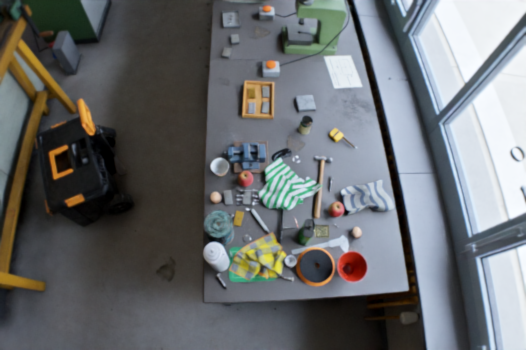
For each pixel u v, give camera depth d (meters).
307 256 1.234
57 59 2.602
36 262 1.983
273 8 1.700
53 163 1.800
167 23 2.816
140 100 2.489
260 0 1.757
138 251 2.073
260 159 1.348
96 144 1.801
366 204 1.348
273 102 1.485
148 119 2.431
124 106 2.460
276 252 1.246
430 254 1.270
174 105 2.491
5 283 1.568
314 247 1.265
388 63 1.626
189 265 2.068
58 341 1.822
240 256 1.218
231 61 1.586
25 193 2.147
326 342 1.956
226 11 1.701
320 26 1.506
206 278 1.208
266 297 1.199
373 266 1.268
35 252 2.006
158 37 2.745
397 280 1.254
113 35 2.731
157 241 2.107
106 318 1.905
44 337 1.820
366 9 1.777
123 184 2.230
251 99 1.504
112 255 2.049
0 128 1.863
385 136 1.634
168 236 2.125
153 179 2.259
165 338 1.896
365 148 1.459
